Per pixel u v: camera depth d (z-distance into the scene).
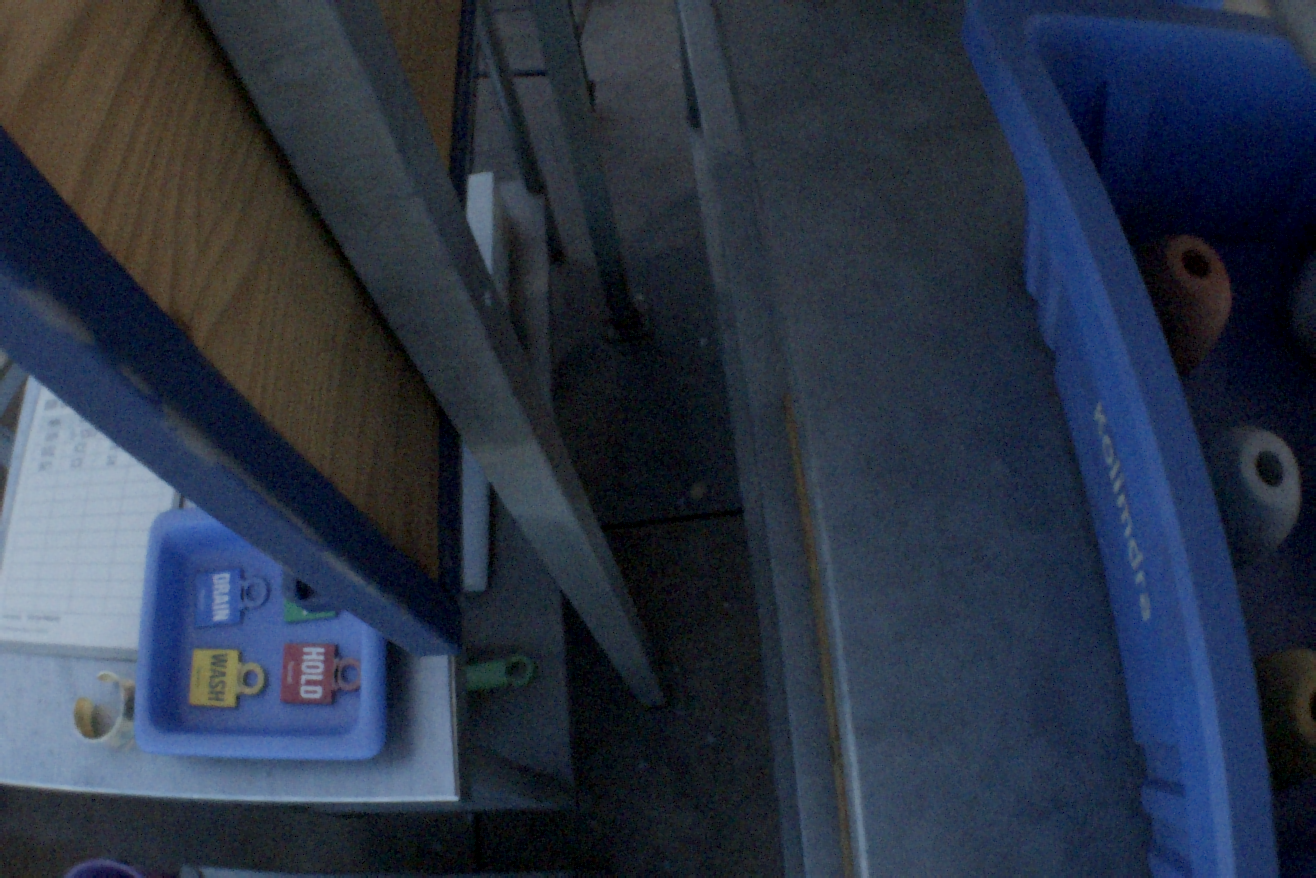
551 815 1.436
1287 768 0.295
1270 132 0.387
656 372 1.724
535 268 1.568
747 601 1.537
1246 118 0.382
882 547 0.439
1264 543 0.338
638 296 1.785
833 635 0.430
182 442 0.241
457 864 1.419
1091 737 0.388
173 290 0.240
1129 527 0.357
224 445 0.259
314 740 0.597
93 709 0.666
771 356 0.962
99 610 0.695
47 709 0.670
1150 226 0.456
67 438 0.770
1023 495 0.439
